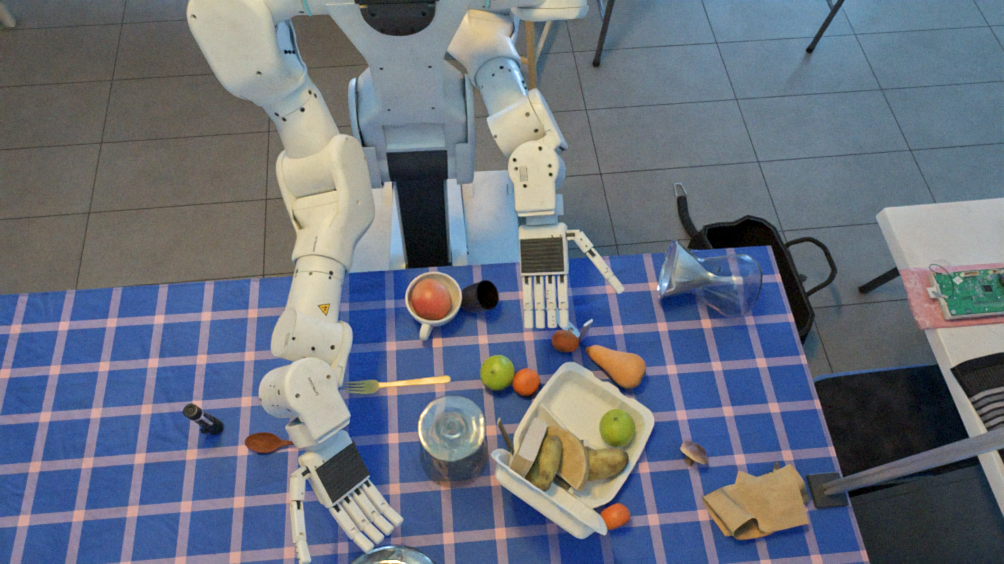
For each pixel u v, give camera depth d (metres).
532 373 1.223
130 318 1.292
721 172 2.419
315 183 1.022
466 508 1.157
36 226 2.234
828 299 2.206
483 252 1.812
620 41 2.688
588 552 1.132
